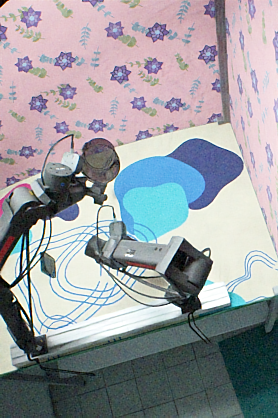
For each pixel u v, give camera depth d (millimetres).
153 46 861
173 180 1195
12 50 632
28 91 804
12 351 933
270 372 1853
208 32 876
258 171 1040
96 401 1739
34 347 873
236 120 1153
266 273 1112
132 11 707
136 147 1232
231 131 1281
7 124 877
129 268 1084
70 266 1072
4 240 557
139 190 1174
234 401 1800
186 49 916
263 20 542
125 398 1758
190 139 1257
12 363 922
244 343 1889
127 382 1785
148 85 1006
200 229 1142
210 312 1061
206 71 1032
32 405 1508
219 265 1109
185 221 1148
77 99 938
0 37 573
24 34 607
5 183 1131
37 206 566
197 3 756
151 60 911
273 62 580
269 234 1154
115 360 1595
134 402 1756
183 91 1087
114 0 645
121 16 709
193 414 1764
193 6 763
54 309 1025
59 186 584
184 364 1838
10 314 711
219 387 1816
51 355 966
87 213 1134
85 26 688
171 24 803
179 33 846
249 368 1851
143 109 1102
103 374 1786
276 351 1889
